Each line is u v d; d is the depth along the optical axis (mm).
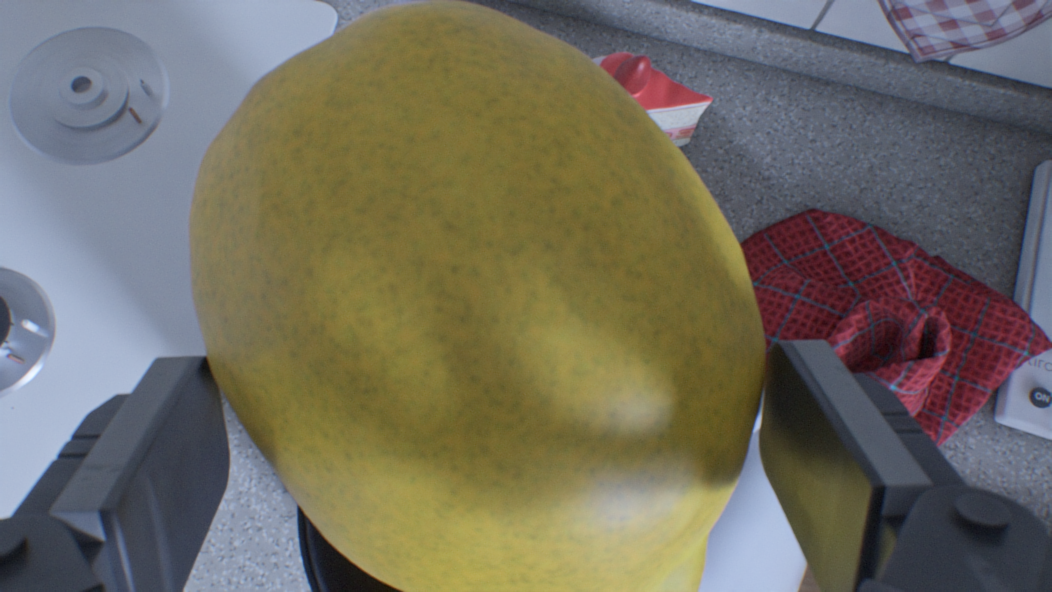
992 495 94
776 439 130
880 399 121
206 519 125
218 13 704
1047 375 643
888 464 101
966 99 704
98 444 106
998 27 538
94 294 634
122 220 651
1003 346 633
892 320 599
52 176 658
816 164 702
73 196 654
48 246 642
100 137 665
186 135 673
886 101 722
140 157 666
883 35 670
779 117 712
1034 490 638
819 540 114
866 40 680
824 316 631
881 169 704
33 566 86
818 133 710
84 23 695
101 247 644
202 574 590
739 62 725
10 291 629
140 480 102
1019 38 640
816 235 678
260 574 592
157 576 106
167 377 120
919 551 87
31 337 620
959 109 718
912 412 619
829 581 111
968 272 684
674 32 713
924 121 719
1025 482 640
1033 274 665
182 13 702
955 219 696
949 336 567
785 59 711
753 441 257
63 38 687
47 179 657
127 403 114
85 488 98
